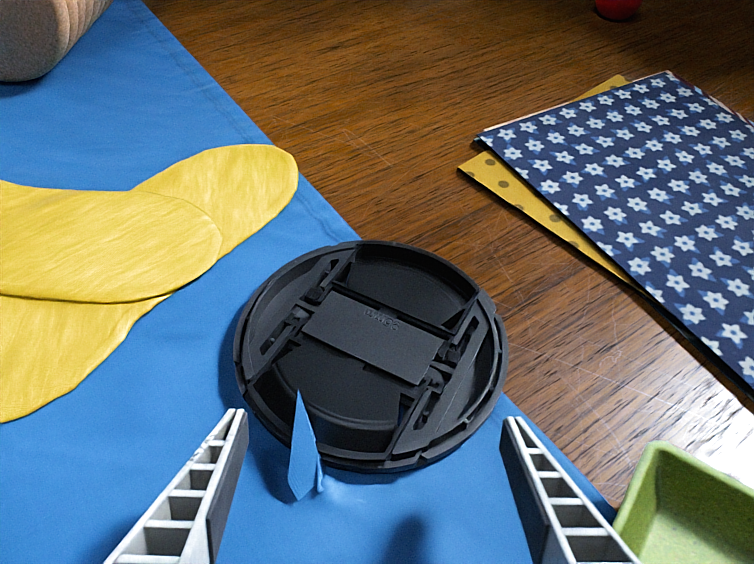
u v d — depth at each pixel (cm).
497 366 20.7
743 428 19.8
